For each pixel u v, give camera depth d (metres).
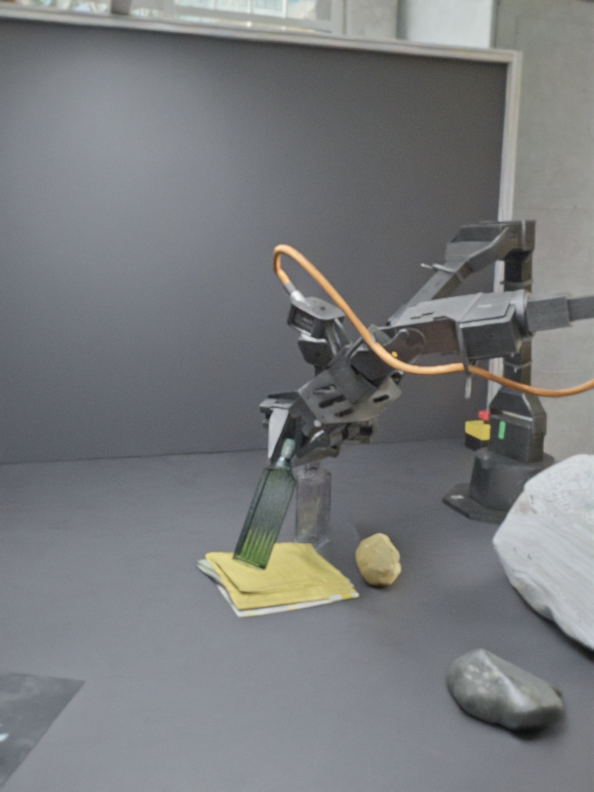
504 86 1.548
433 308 0.712
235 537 1.073
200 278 1.456
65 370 1.421
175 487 1.296
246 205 1.454
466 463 1.471
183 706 0.673
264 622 0.828
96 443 1.460
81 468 1.401
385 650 0.773
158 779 0.580
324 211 1.496
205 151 1.416
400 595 0.898
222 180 1.434
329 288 0.699
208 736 0.632
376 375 0.738
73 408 1.437
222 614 0.845
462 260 1.082
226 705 0.676
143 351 1.452
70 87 1.336
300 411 0.742
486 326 0.653
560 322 0.648
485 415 1.547
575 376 1.959
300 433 0.825
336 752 0.614
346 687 0.706
